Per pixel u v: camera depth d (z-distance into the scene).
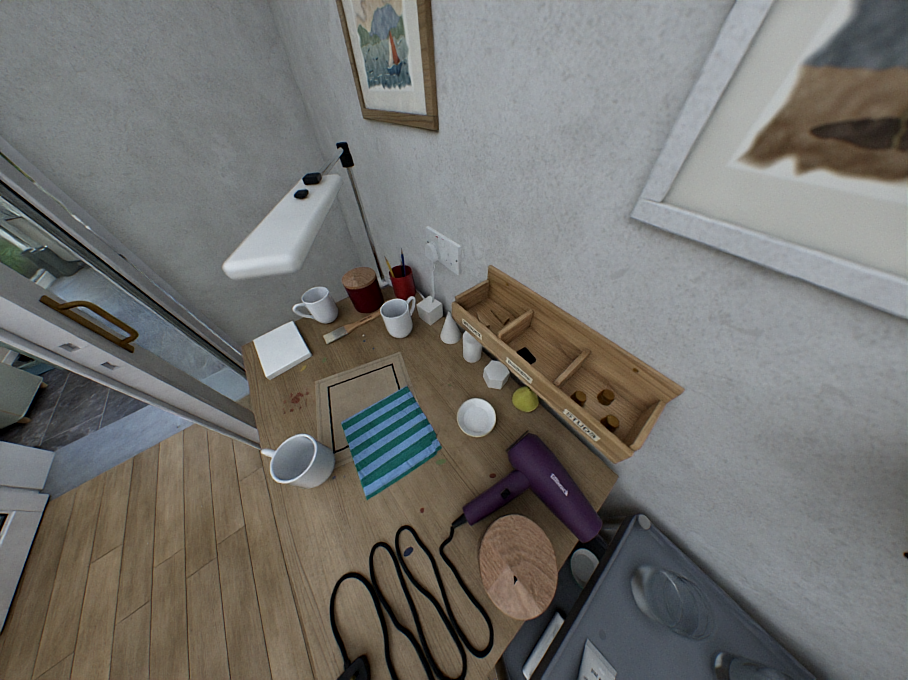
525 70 0.271
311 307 0.692
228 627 0.830
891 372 0.169
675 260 0.251
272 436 0.529
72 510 1.055
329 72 0.645
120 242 0.830
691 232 0.219
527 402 0.525
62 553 0.948
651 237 0.258
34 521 0.997
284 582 0.921
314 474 0.409
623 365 0.357
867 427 0.192
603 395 0.371
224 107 0.817
